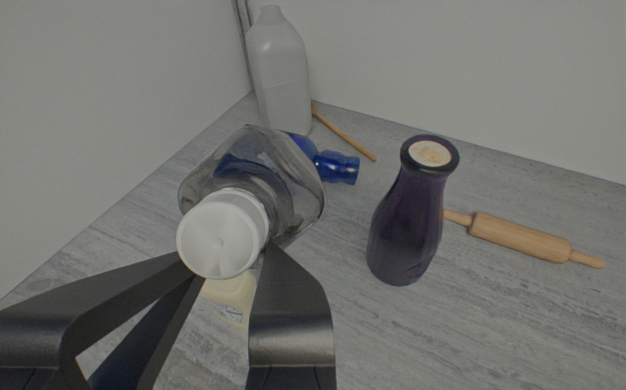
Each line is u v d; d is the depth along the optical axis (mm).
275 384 63
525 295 445
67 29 428
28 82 410
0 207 429
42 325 67
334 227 533
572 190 568
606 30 436
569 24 450
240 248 107
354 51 643
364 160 640
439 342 408
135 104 553
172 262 109
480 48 527
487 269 473
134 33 510
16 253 466
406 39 575
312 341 67
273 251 123
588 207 542
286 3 640
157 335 104
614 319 419
